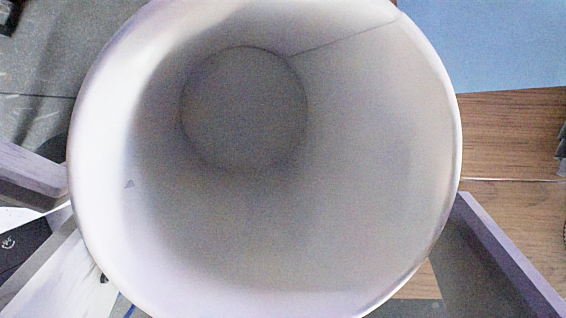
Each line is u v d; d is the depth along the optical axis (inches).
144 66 3.91
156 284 3.78
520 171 19.00
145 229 4.21
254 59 7.11
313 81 6.70
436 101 3.68
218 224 5.57
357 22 3.77
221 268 4.66
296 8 4.02
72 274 3.14
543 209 19.19
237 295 4.31
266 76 7.22
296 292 4.41
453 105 3.55
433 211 3.92
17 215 16.06
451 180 3.75
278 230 5.63
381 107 4.77
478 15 18.39
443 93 3.53
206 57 6.87
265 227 5.74
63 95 45.99
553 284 19.45
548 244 19.31
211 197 6.22
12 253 17.29
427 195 4.04
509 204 19.07
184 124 7.18
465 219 3.70
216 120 7.26
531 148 18.96
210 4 3.52
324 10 3.84
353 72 5.00
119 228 3.74
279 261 4.97
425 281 19.05
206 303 4.02
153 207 4.64
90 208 3.32
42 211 4.22
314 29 4.62
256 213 6.13
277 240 5.40
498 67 18.60
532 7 18.52
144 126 4.90
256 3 3.90
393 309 30.98
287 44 5.98
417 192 4.20
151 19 2.99
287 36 5.48
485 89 18.63
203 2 3.35
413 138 4.27
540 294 2.79
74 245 3.18
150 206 4.58
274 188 6.83
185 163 6.47
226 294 4.27
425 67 3.53
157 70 4.51
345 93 5.64
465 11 18.35
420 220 4.05
